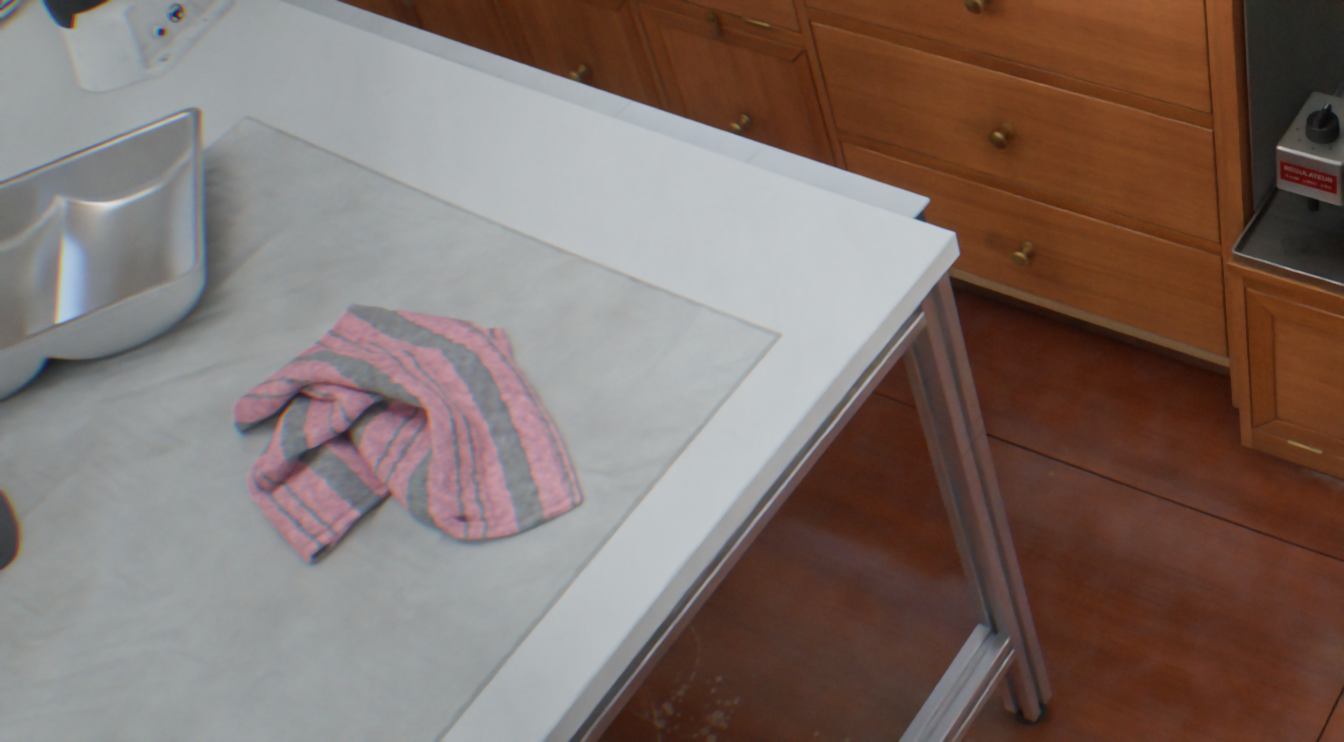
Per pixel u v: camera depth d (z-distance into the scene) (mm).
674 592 1200
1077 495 2266
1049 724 1998
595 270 1442
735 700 2021
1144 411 2377
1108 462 2309
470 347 1333
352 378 1253
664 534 1223
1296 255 2067
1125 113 2074
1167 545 2200
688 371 1349
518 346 1372
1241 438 2316
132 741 1062
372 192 1531
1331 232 2096
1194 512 2241
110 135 1620
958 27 2102
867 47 2207
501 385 1305
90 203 1510
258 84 1677
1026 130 2176
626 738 1974
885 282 1424
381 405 1276
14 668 1105
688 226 1484
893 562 2185
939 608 2129
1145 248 2230
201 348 1372
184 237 1467
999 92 2150
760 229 1478
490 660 1132
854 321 1390
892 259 1445
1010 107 2160
